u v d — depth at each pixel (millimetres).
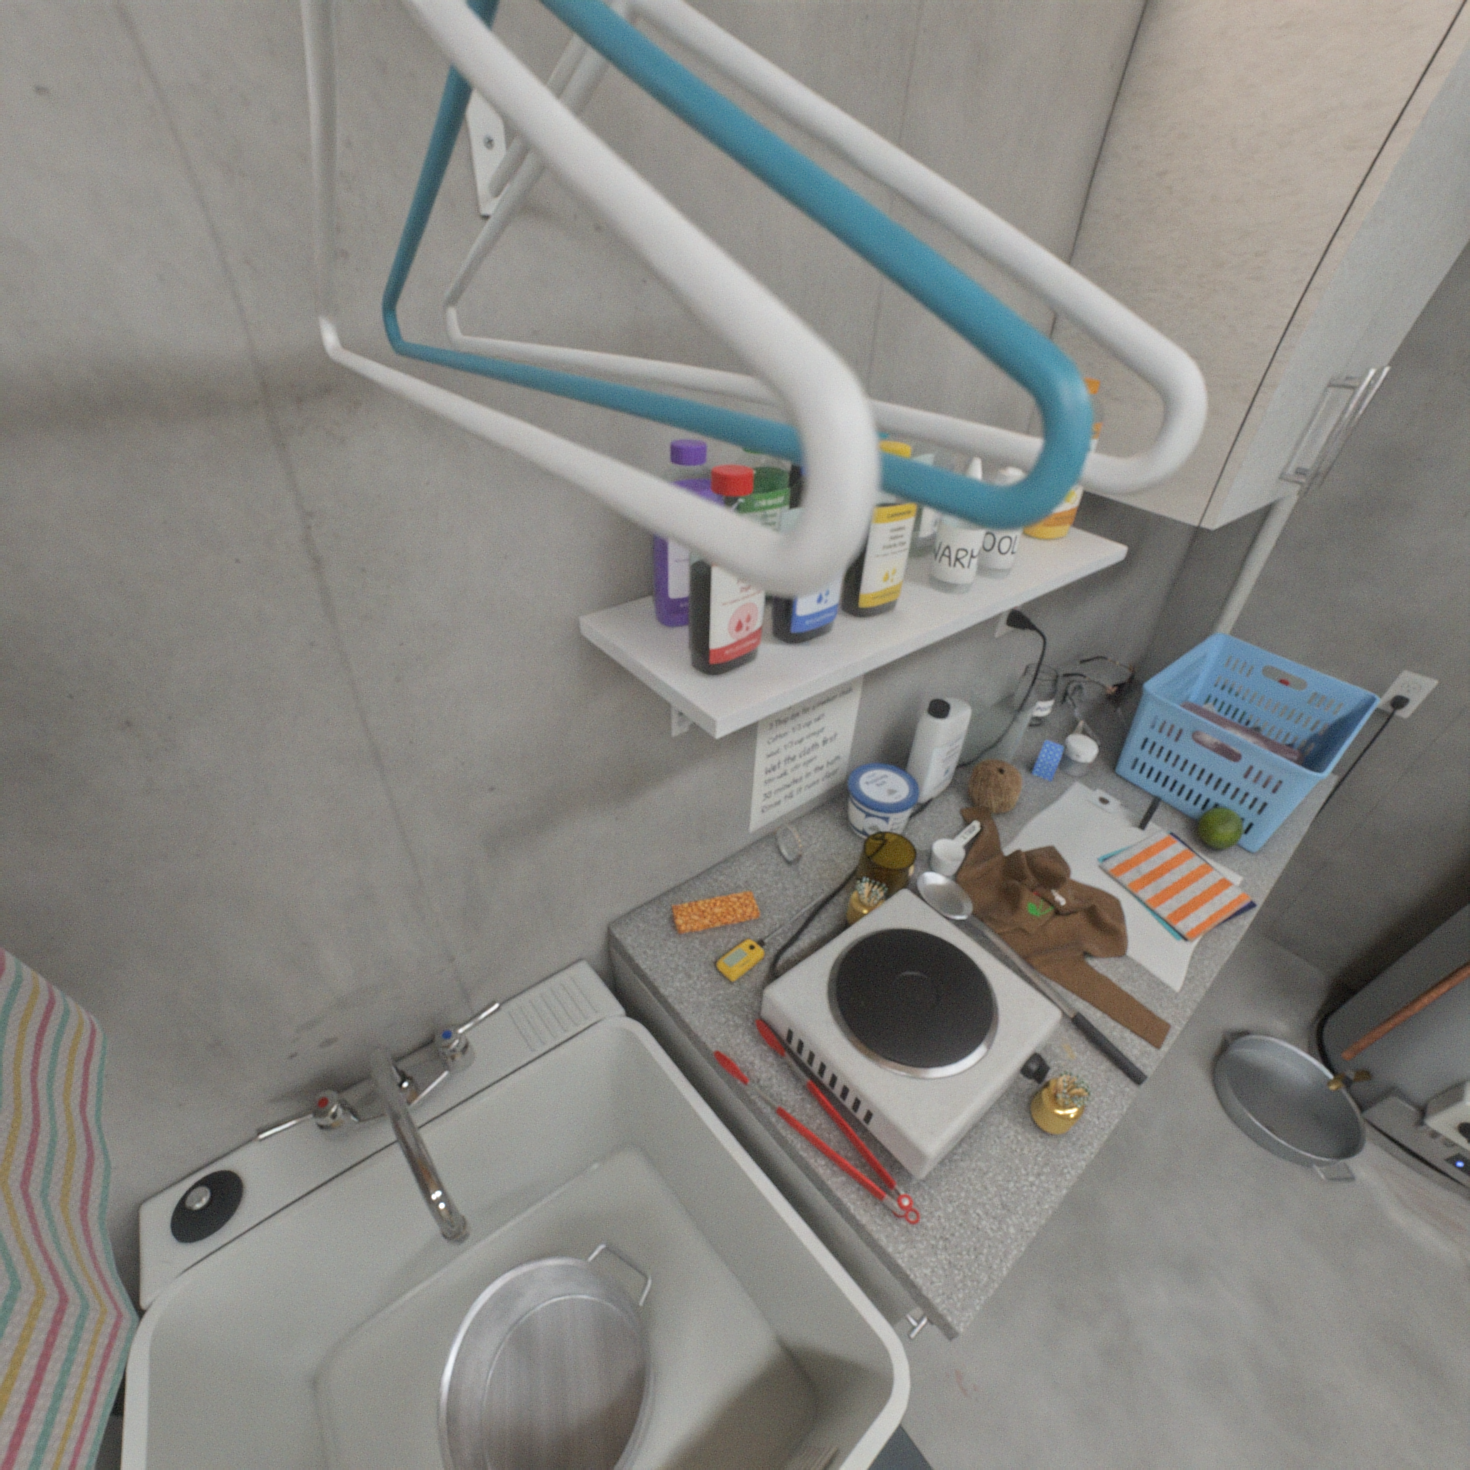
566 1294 850
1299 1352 1218
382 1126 723
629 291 513
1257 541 1575
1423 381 1361
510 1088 781
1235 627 1822
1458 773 1537
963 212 143
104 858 468
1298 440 905
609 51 142
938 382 802
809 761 1052
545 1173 925
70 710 411
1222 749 1147
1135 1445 1109
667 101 135
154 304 345
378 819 617
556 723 701
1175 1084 1651
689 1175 878
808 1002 755
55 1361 244
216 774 496
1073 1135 703
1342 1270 1325
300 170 355
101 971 507
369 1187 699
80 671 405
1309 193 651
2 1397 223
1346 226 640
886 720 1148
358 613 511
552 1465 717
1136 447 867
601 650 691
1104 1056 780
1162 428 132
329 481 449
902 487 128
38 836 433
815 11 485
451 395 182
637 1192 973
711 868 1021
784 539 84
